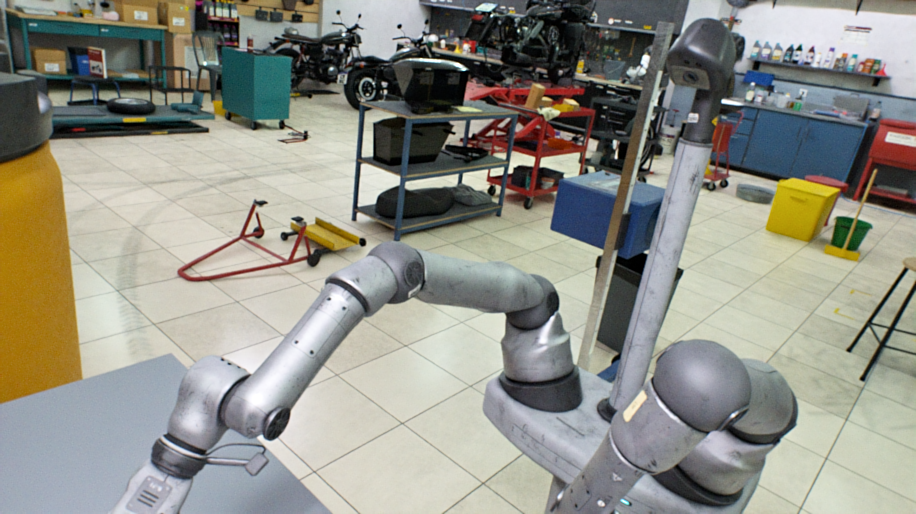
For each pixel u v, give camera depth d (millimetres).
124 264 3292
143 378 1261
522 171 5350
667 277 1034
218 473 1044
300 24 10066
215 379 736
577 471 1047
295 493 1024
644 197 2288
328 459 2101
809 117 7943
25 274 1665
